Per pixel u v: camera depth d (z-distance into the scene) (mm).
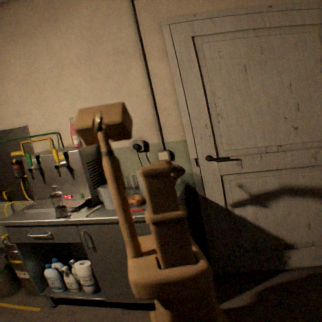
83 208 1930
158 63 2046
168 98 2098
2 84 2278
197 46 1929
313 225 2098
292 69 1860
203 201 2180
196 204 2258
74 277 2026
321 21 1729
